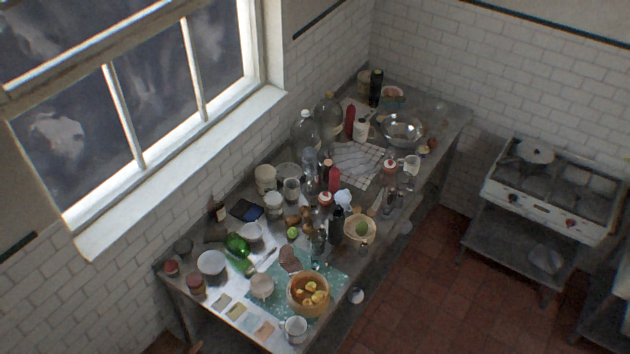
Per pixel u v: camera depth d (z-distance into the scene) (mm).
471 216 3455
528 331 2896
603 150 2593
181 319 2404
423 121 2804
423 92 2990
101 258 1790
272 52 2273
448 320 2939
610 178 2558
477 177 3203
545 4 2313
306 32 2333
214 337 2644
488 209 3189
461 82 2832
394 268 3184
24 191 1395
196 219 2220
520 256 2941
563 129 2650
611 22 2201
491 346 2830
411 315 2959
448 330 2895
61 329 1772
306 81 2546
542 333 2887
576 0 2227
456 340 2853
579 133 2612
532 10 2364
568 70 2440
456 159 3211
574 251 2969
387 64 3055
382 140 2692
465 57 2719
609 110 2446
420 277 3140
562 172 2576
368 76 2882
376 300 3026
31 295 1581
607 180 2597
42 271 1577
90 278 1786
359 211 2302
